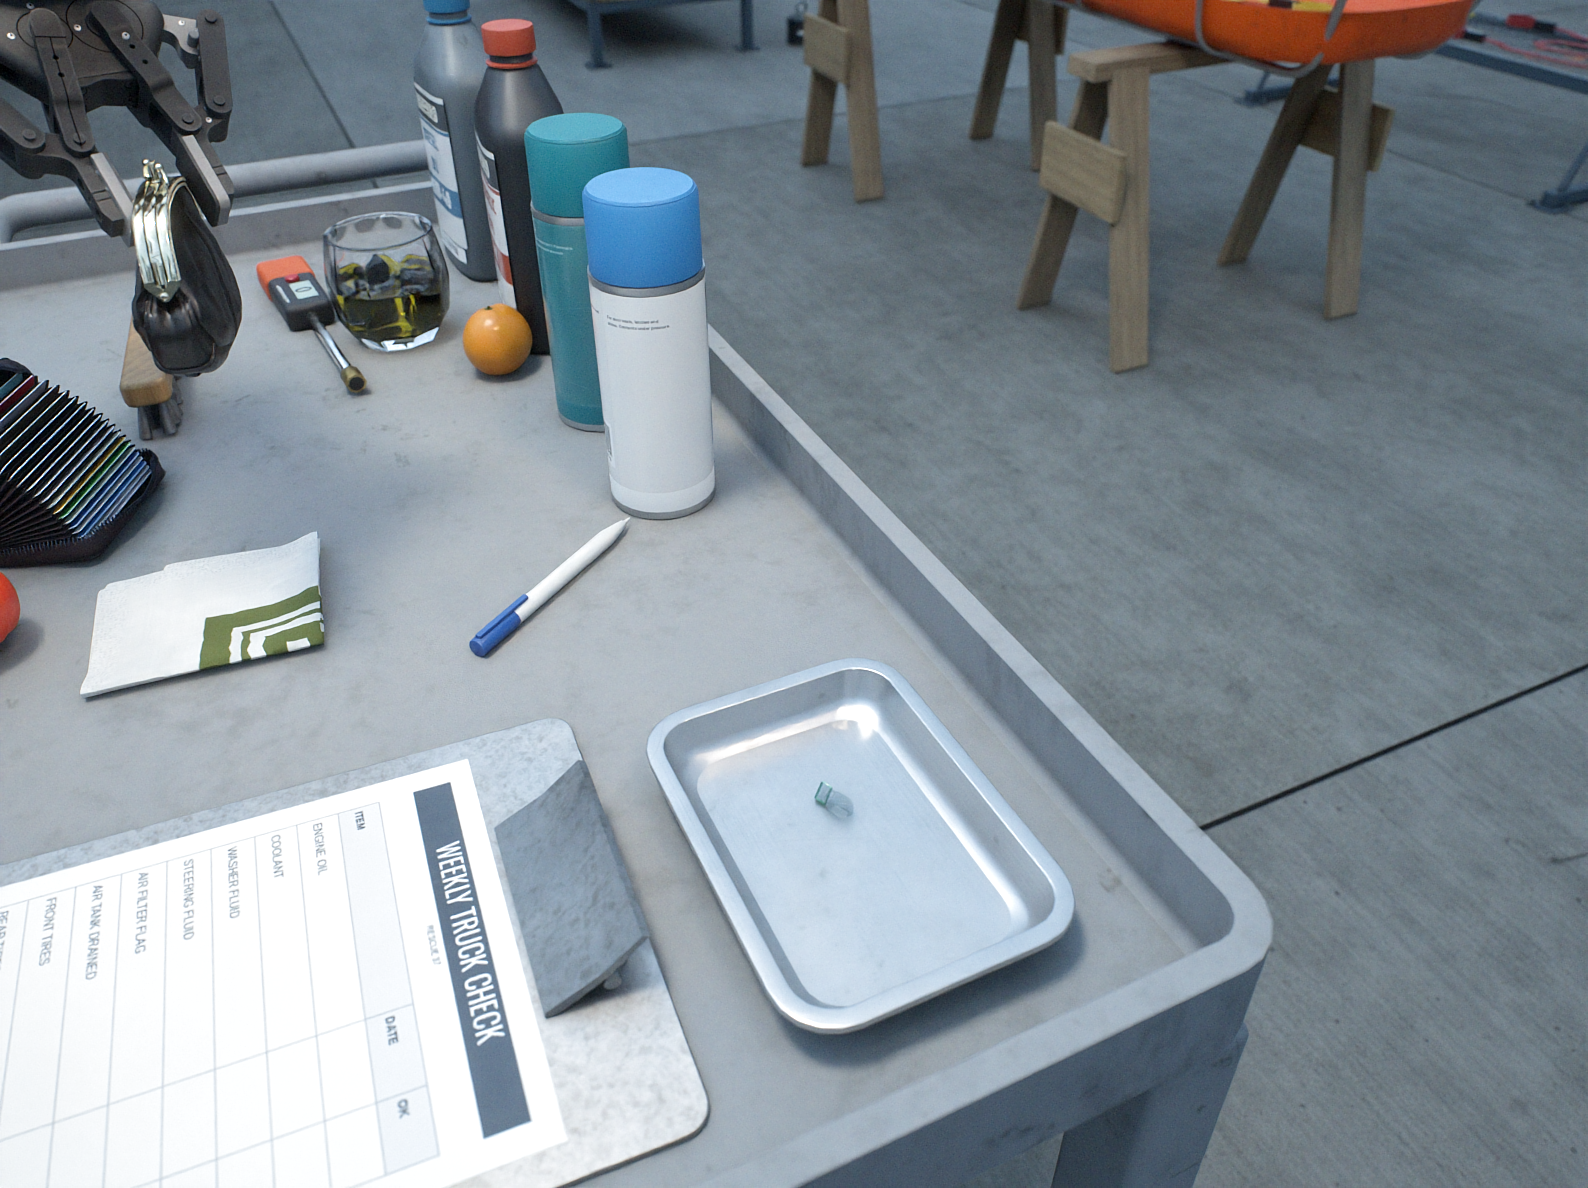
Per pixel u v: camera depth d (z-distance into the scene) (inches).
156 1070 17.46
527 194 33.61
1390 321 111.24
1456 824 62.06
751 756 22.51
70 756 22.86
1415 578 79.19
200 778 22.37
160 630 25.66
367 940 19.25
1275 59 86.21
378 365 36.10
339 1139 16.60
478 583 27.21
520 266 34.82
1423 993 54.05
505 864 20.32
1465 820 62.27
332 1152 16.46
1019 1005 18.39
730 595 26.78
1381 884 58.99
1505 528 83.80
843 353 106.69
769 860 20.50
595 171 28.78
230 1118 16.86
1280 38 84.42
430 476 30.95
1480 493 87.46
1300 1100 50.00
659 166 149.17
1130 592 78.18
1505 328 109.85
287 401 34.30
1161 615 76.22
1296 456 91.85
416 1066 17.48
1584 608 76.48
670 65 189.52
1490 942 56.22
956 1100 15.51
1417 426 95.43
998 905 19.71
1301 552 81.66
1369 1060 51.44
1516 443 93.18
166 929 19.46
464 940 19.24
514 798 21.72
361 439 32.52
